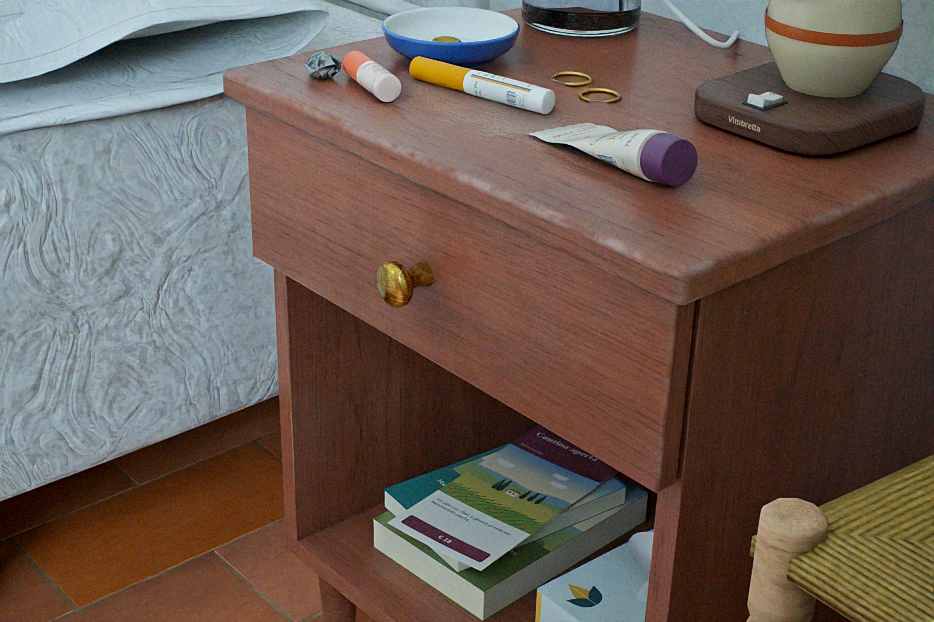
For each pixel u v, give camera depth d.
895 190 0.845
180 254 1.222
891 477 0.766
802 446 0.904
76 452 1.201
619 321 0.794
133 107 1.145
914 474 0.762
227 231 1.249
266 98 0.991
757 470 0.876
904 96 0.931
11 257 1.119
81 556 1.415
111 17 1.136
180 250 1.221
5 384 1.141
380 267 0.908
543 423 0.873
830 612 1.022
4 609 1.338
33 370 1.155
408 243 0.929
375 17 1.532
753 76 0.964
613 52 1.086
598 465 1.244
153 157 1.184
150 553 1.423
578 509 1.193
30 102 1.129
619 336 0.798
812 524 0.704
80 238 1.155
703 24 1.186
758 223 0.789
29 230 1.124
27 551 1.421
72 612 1.339
